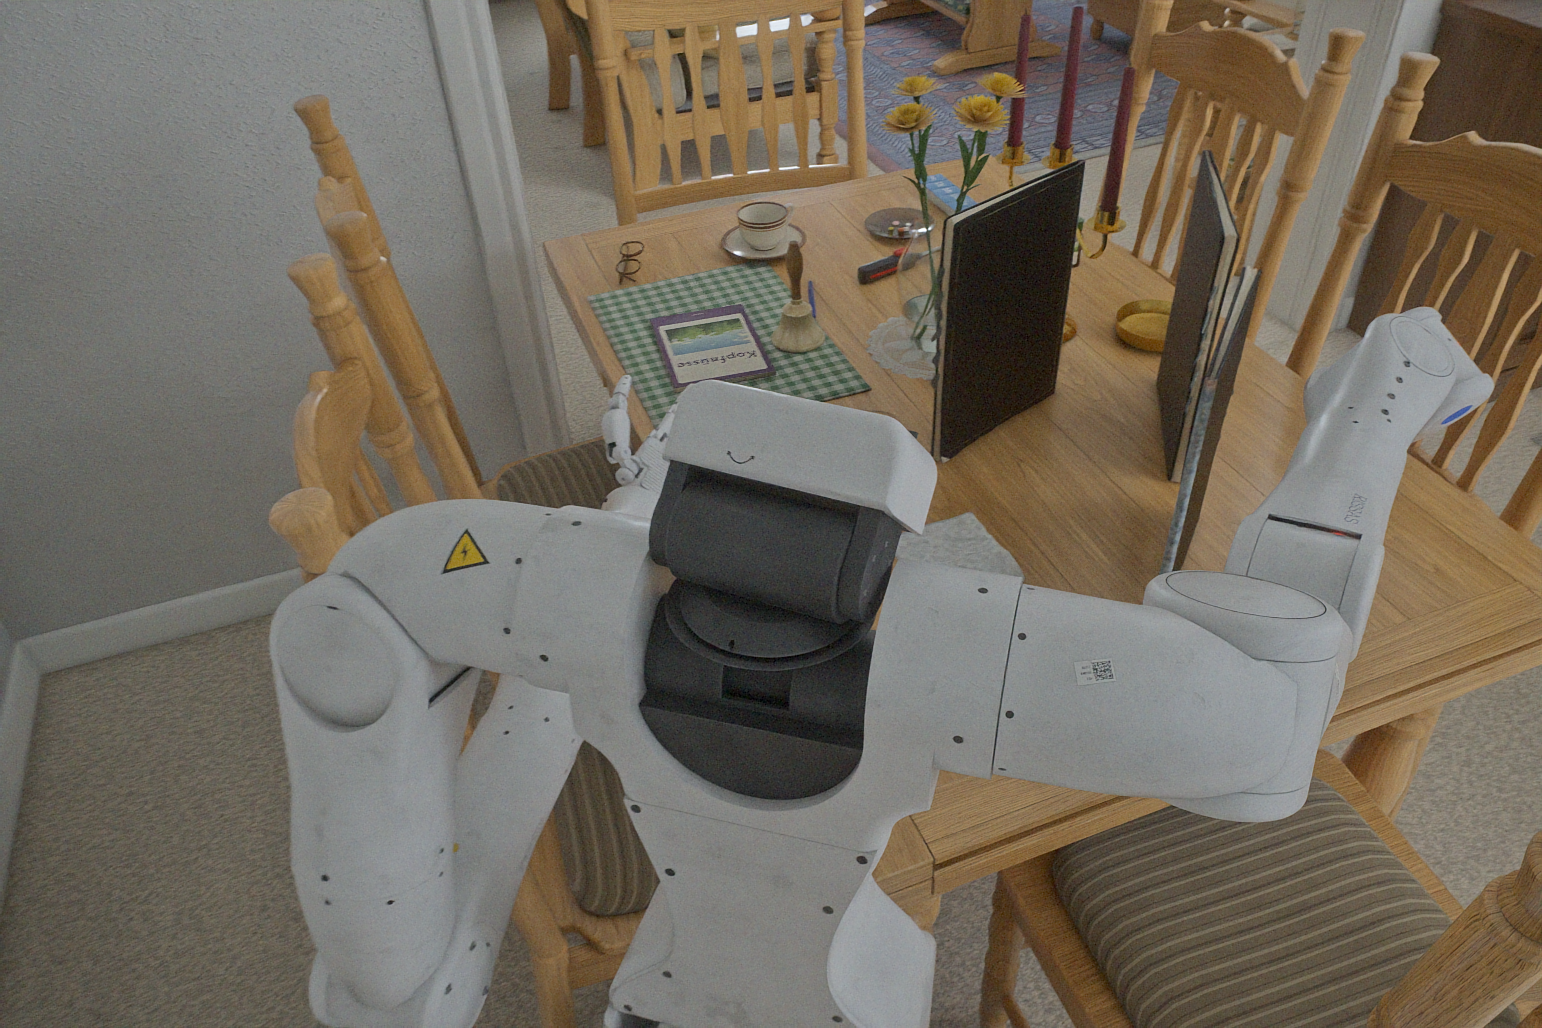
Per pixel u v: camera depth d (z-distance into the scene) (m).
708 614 0.566
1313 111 1.653
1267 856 1.317
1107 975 1.236
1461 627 1.218
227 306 2.015
